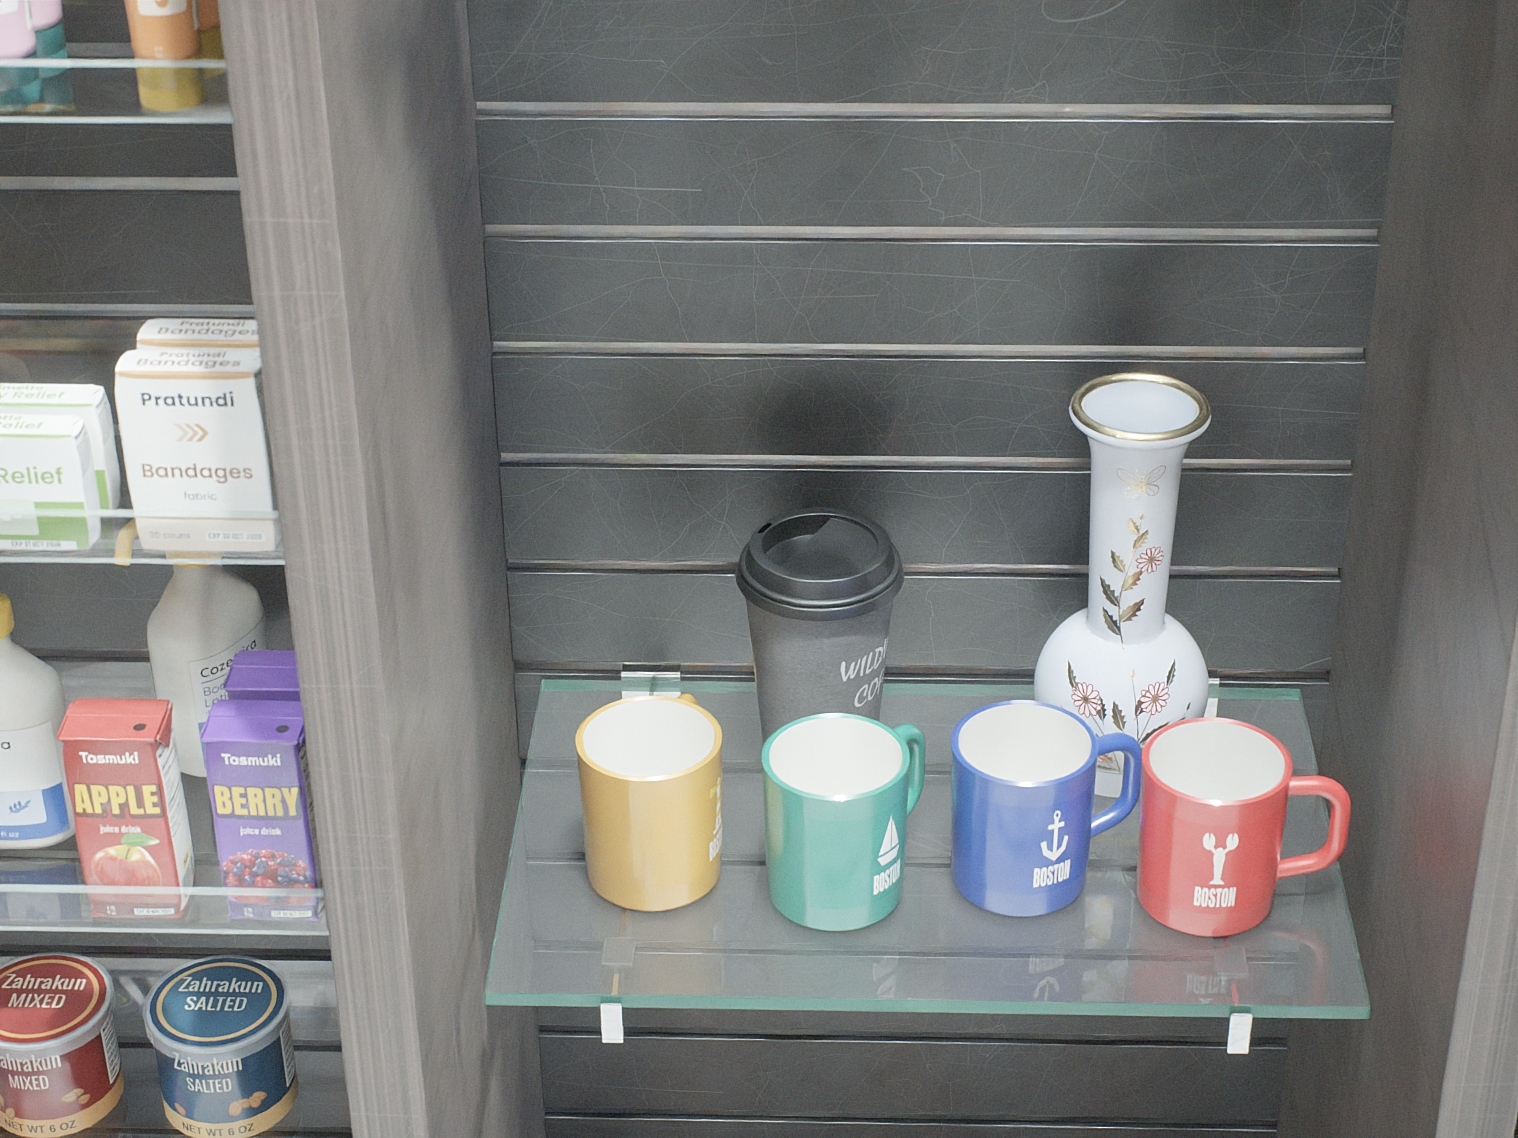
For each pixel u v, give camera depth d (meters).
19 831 1.518
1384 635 1.584
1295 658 1.762
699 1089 1.972
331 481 1.251
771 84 1.573
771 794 1.537
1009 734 1.597
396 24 1.327
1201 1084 1.951
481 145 1.600
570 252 1.633
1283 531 1.713
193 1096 1.643
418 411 1.404
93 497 1.353
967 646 1.767
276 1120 1.672
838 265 1.631
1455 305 1.401
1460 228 1.391
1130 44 1.552
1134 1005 1.514
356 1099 1.446
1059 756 1.595
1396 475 1.553
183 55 1.222
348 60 1.206
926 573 1.744
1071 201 1.603
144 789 1.430
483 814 1.659
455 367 1.528
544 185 1.611
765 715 1.667
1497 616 1.301
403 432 1.359
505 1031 1.771
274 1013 1.644
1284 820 1.541
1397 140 1.560
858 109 1.592
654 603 1.759
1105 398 1.593
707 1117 1.990
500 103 1.599
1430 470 1.459
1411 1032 1.494
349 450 1.242
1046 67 1.561
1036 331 1.648
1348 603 1.703
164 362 1.312
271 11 1.135
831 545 1.628
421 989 1.432
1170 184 1.595
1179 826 1.522
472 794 1.611
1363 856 1.643
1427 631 1.463
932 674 1.785
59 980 1.672
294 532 1.266
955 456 1.695
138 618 1.655
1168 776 1.582
